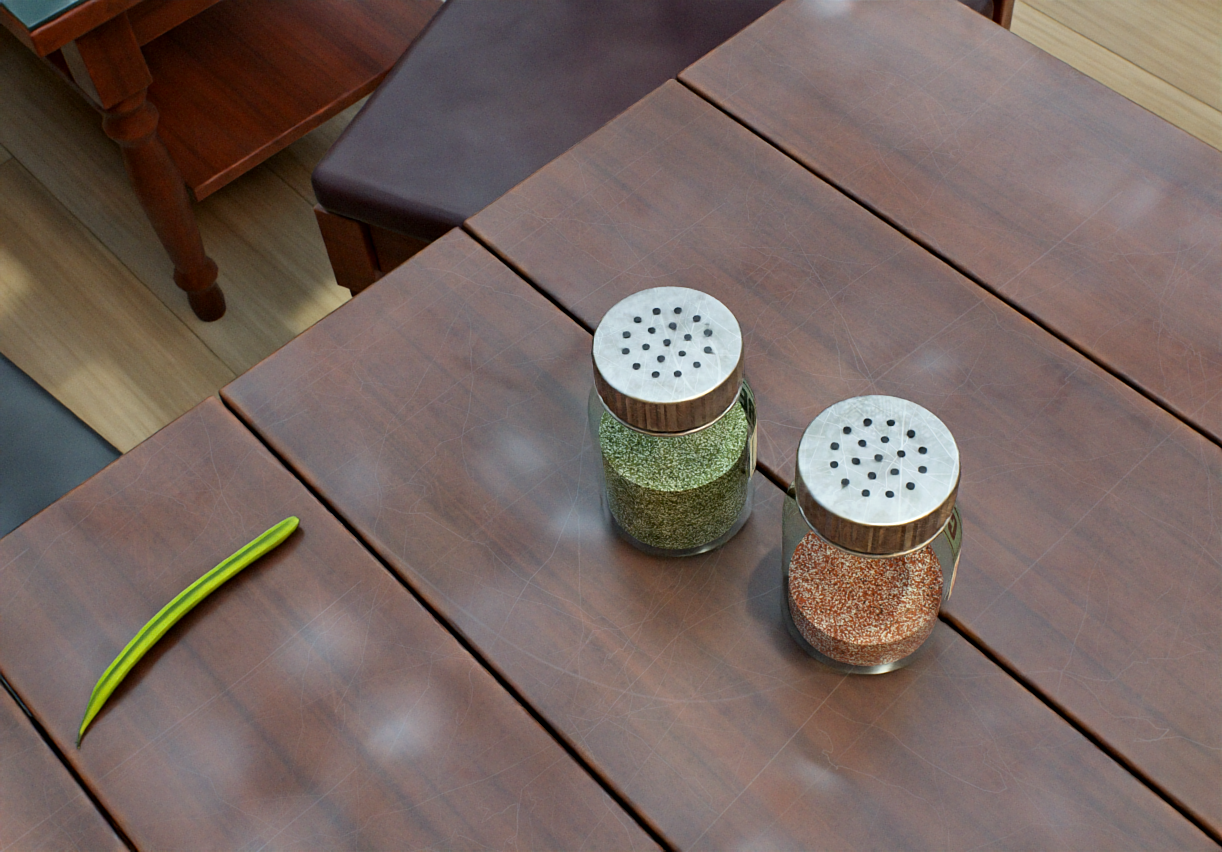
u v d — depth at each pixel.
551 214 0.740
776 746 0.578
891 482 0.524
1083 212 0.719
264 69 1.716
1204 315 0.680
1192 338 0.673
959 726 0.578
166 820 0.576
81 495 0.663
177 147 1.654
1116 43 1.884
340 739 0.590
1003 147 0.746
